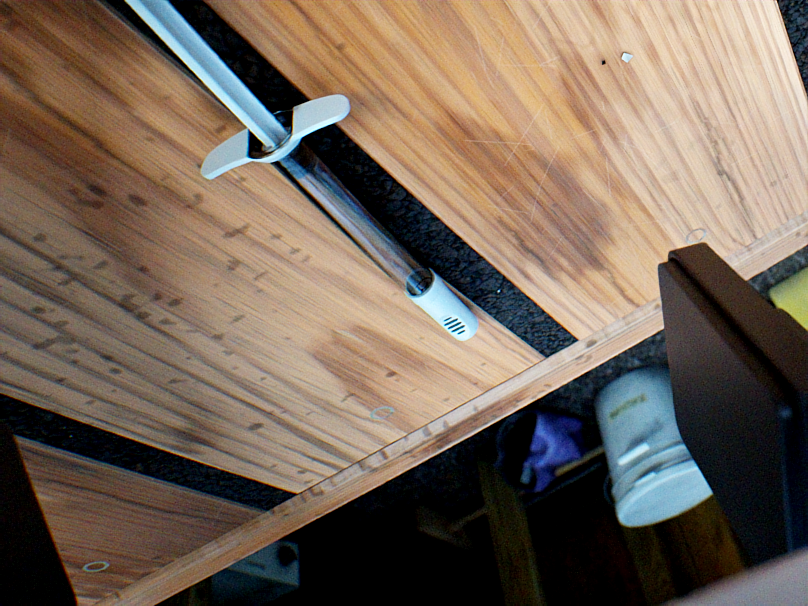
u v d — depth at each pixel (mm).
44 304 120
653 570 1860
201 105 110
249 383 154
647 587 1835
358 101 121
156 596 193
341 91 119
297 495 192
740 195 183
